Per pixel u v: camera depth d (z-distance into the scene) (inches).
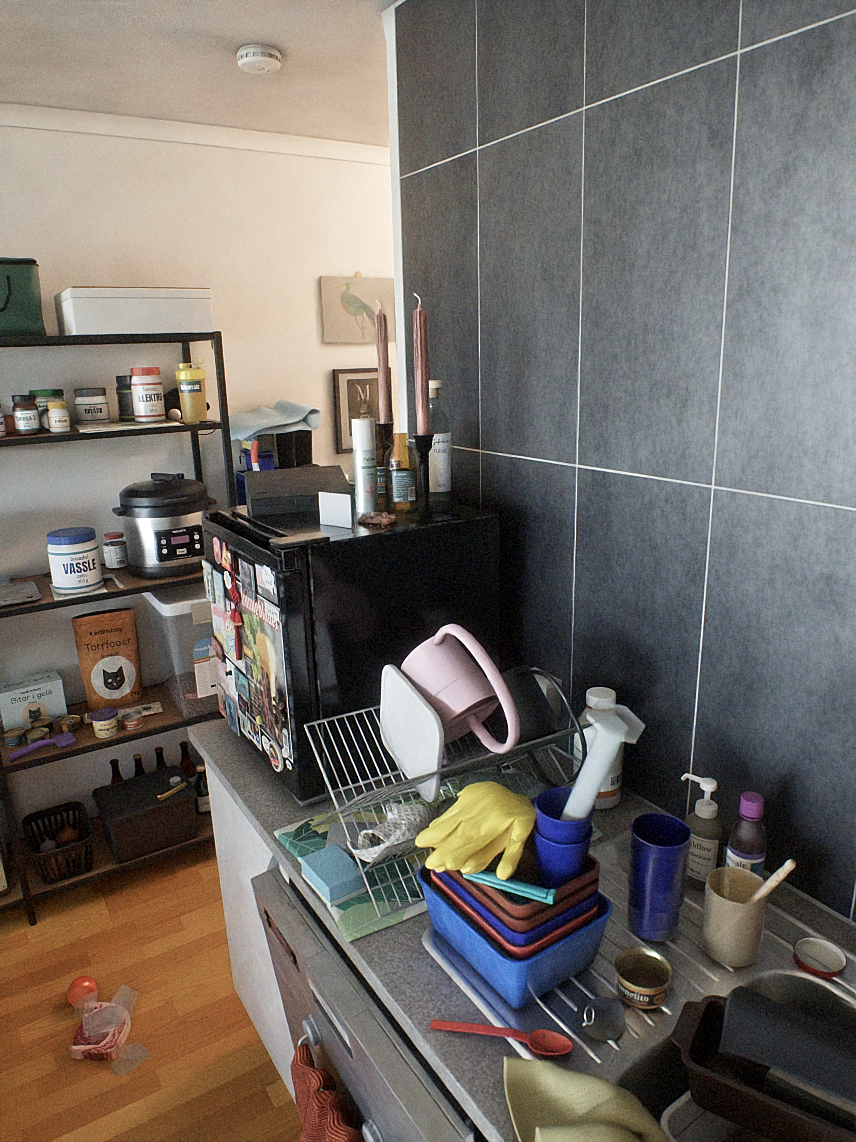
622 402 51.69
